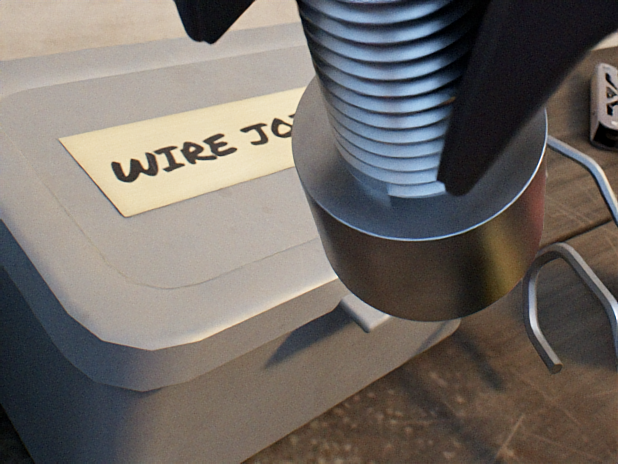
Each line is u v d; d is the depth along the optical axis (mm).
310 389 234
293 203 227
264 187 230
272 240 210
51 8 325
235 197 222
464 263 90
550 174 435
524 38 53
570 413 283
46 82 248
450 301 96
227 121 256
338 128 87
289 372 219
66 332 171
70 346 171
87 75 258
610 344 322
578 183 434
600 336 325
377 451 248
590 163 340
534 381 292
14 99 237
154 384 171
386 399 267
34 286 180
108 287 177
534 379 293
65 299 172
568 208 408
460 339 302
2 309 211
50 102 240
